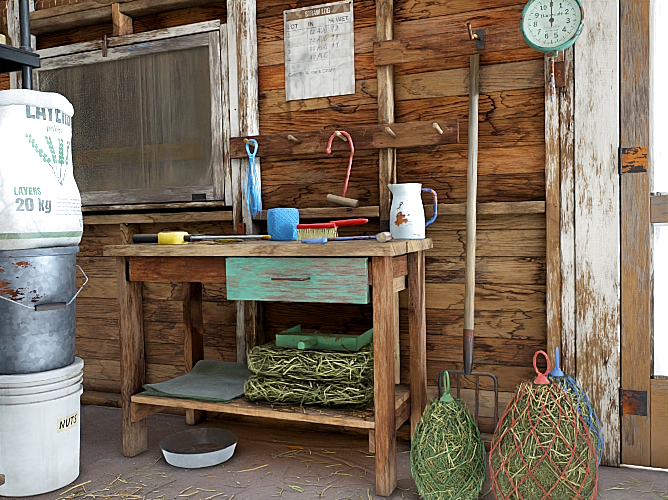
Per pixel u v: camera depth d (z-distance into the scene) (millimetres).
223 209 2739
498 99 2270
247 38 2562
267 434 2503
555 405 1629
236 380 2433
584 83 2074
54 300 1997
